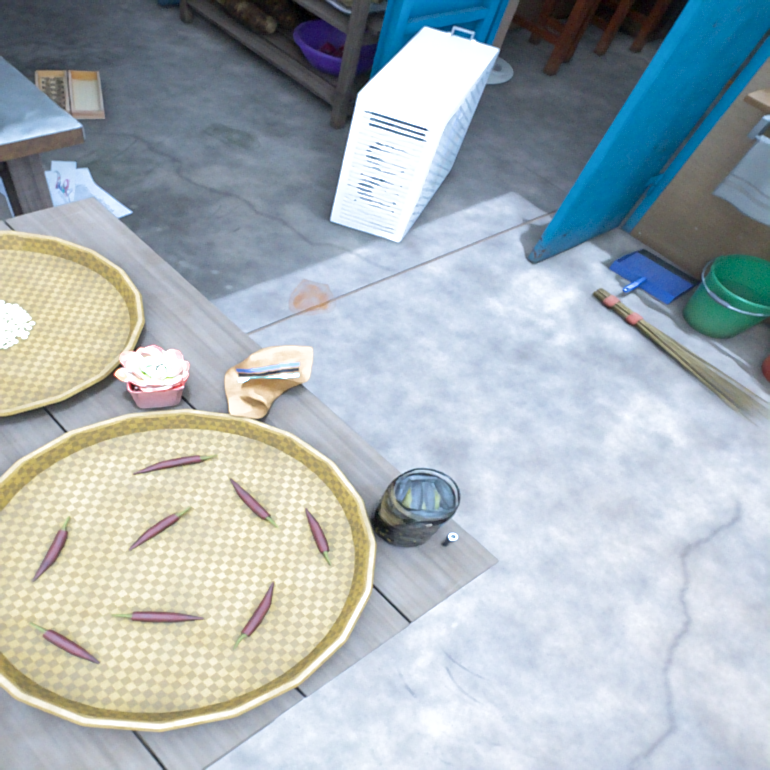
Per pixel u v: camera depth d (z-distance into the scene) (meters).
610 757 1.488
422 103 1.972
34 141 1.180
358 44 2.434
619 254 2.556
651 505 1.902
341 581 0.891
